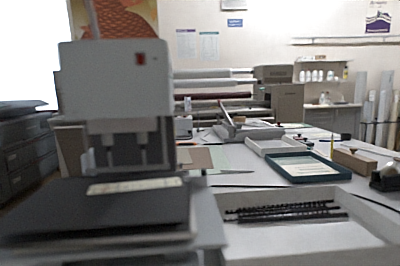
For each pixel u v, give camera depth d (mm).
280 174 1035
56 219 412
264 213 702
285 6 3892
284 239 599
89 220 406
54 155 3844
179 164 1004
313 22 3975
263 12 3880
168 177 588
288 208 737
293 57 4053
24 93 4046
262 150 1280
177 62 3910
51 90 4073
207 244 416
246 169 1111
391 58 4201
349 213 705
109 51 522
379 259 495
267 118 2602
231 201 766
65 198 491
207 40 3881
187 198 527
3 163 2750
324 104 4011
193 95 3115
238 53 3966
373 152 1276
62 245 390
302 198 786
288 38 3989
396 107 3954
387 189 829
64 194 510
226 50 3941
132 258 479
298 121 2795
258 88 3145
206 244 416
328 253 482
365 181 930
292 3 3892
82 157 1002
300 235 612
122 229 414
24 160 3107
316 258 481
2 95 4023
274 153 1238
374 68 4208
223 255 485
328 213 687
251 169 1108
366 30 4068
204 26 3844
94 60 523
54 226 391
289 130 1965
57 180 589
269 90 2759
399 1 4033
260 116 2788
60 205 462
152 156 710
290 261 477
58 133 2456
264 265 474
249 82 2994
